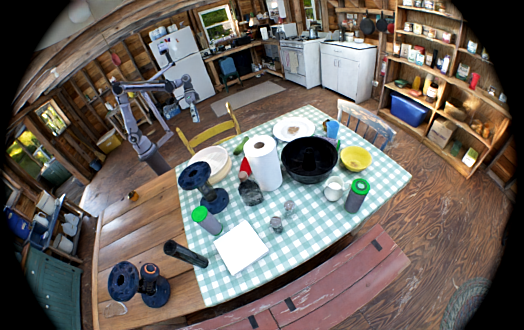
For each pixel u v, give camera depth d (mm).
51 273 939
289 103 2741
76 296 1097
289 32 2938
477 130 901
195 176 640
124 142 3496
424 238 1012
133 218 857
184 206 834
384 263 690
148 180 2259
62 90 2294
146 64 3204
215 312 1055
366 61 1883
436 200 1161
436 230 1007
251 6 3241
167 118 3479
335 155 719
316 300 673
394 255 696
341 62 2120
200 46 3494
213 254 641
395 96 1685
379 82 2179
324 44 2179
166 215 822
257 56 4291
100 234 828
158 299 519
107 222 882
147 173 2379
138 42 2772
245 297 1105
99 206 2175
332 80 2516
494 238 682
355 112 916
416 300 756
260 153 622
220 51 3383
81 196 2550
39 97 1609
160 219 812
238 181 865
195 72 3137
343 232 587
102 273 643
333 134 863
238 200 790
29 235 910
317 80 2883
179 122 3251
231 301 1099
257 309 700
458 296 611
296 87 3124
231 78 4214
